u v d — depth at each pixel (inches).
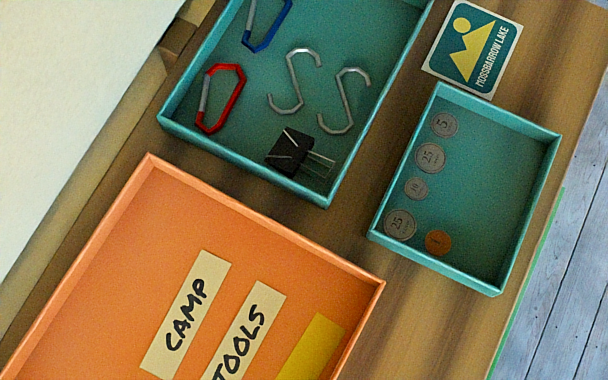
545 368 81.06
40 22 14.01
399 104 19.61
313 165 18.77
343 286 17.72
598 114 92.07
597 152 90.26
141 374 16.88
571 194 88.25
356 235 18.33
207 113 19.19
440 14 20.61
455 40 20.30
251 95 19.41
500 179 18.78
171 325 17.26
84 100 16.97
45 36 14.37
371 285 17.75
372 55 19.92
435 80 19.89
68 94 16.17
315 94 19.47
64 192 18.95
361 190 18.74
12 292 18.61
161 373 16.87
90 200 18.46
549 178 19.00
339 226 18.40
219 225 18.16
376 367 17.23
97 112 17.84
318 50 19.93
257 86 19.50
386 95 19.61
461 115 19.37
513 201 18.58
